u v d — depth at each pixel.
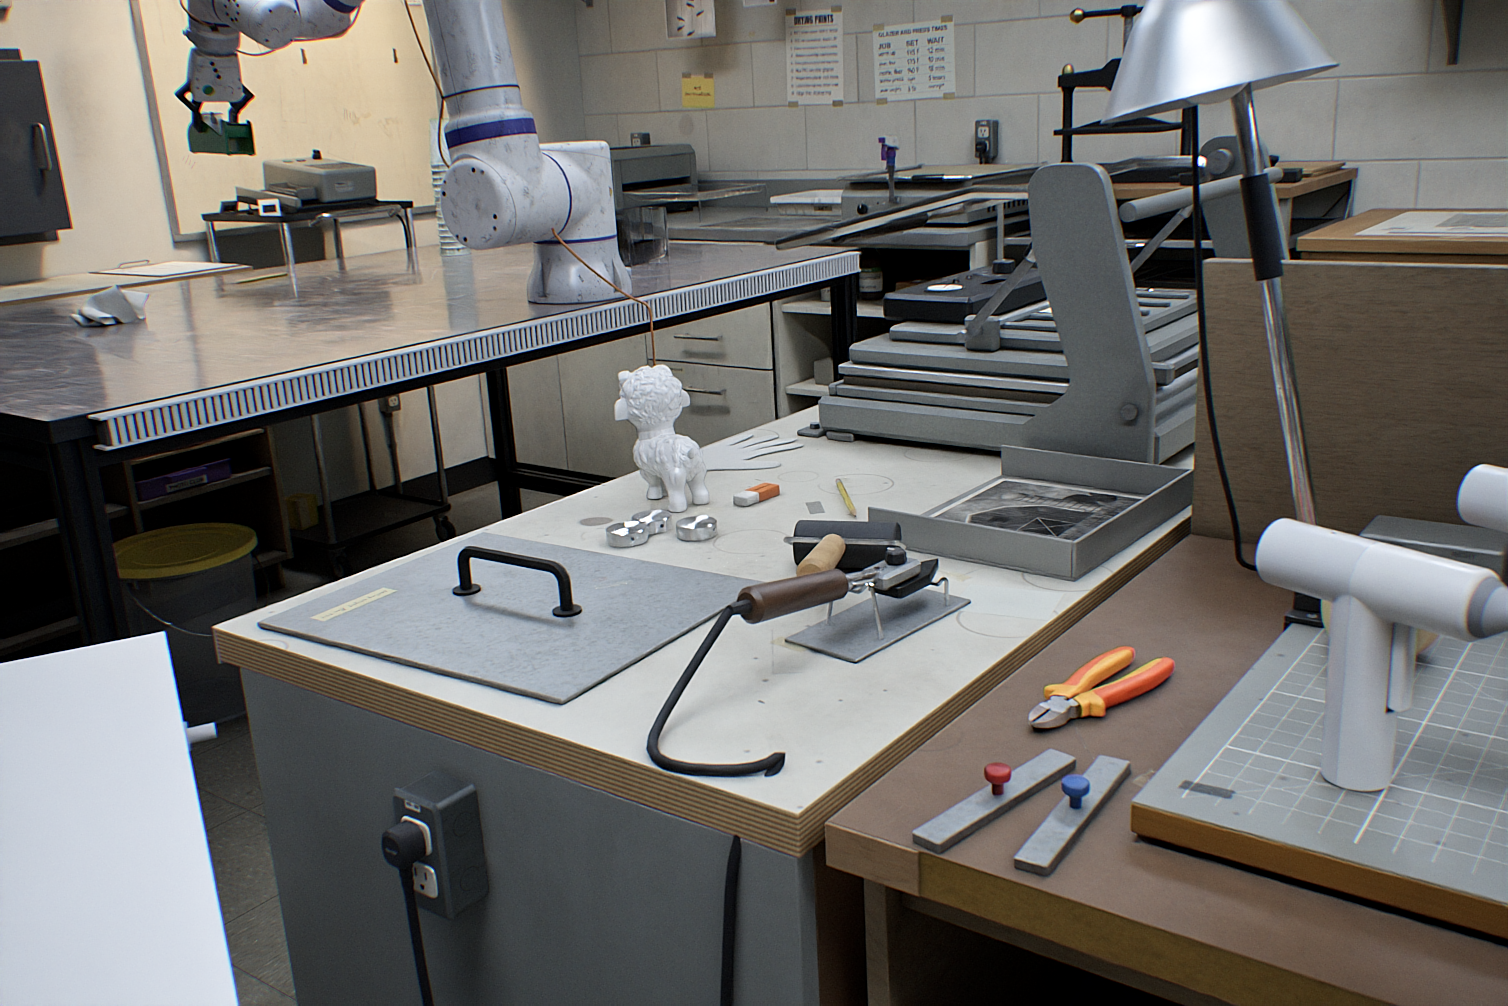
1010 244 3.470
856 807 0.904
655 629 1.210
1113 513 1.466
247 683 1.281
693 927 0.993
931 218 2.130
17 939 0.728
